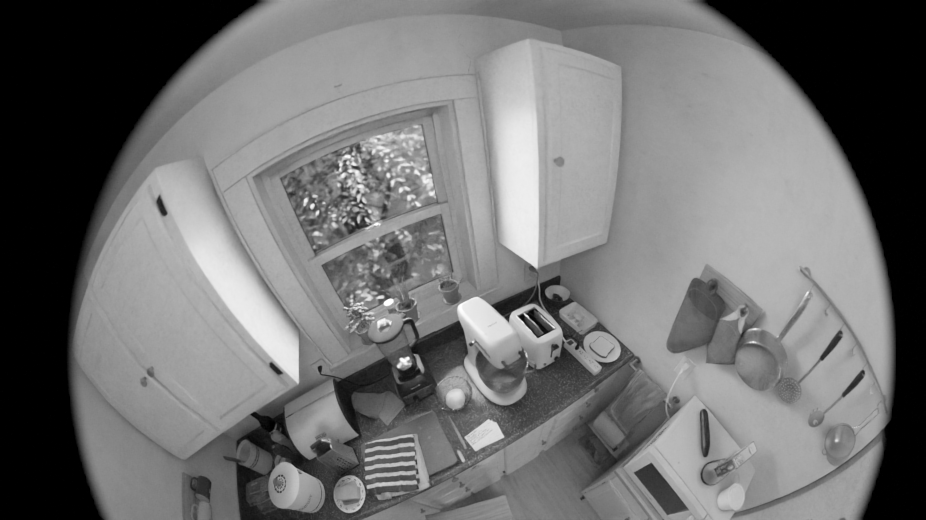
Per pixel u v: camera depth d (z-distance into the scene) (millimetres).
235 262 462
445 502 1317
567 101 440
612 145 598
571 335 1263
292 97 305
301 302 766
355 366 1103
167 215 163
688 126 367
